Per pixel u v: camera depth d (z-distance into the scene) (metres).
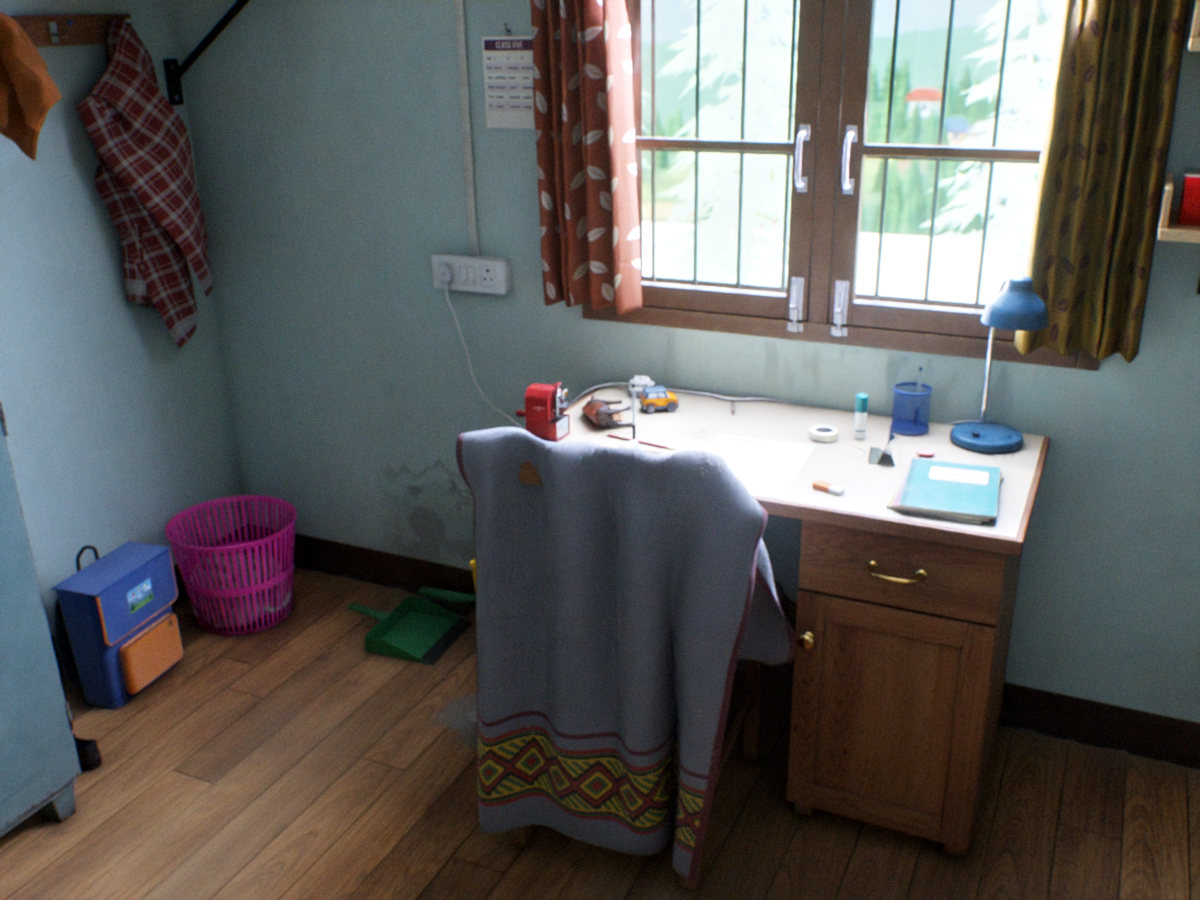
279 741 2.717
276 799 2.516
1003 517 2.054
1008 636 2.512
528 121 2.704
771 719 2.762
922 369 2.509
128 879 2.292
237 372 3.396
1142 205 2.149
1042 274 2.268
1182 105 2.127
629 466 1.917
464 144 2.793
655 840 2.168
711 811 2.451
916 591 2.107
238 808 2.490
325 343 3.212
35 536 2.879
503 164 2.777
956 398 2.498
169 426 3.241
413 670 2.998
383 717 2.801
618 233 2.583
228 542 3.369
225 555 3.045
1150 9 2.006
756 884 2.245
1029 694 2.663
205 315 3.308
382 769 2.609
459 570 3.288
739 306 2.633
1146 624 2.490
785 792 2.505
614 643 2.086
